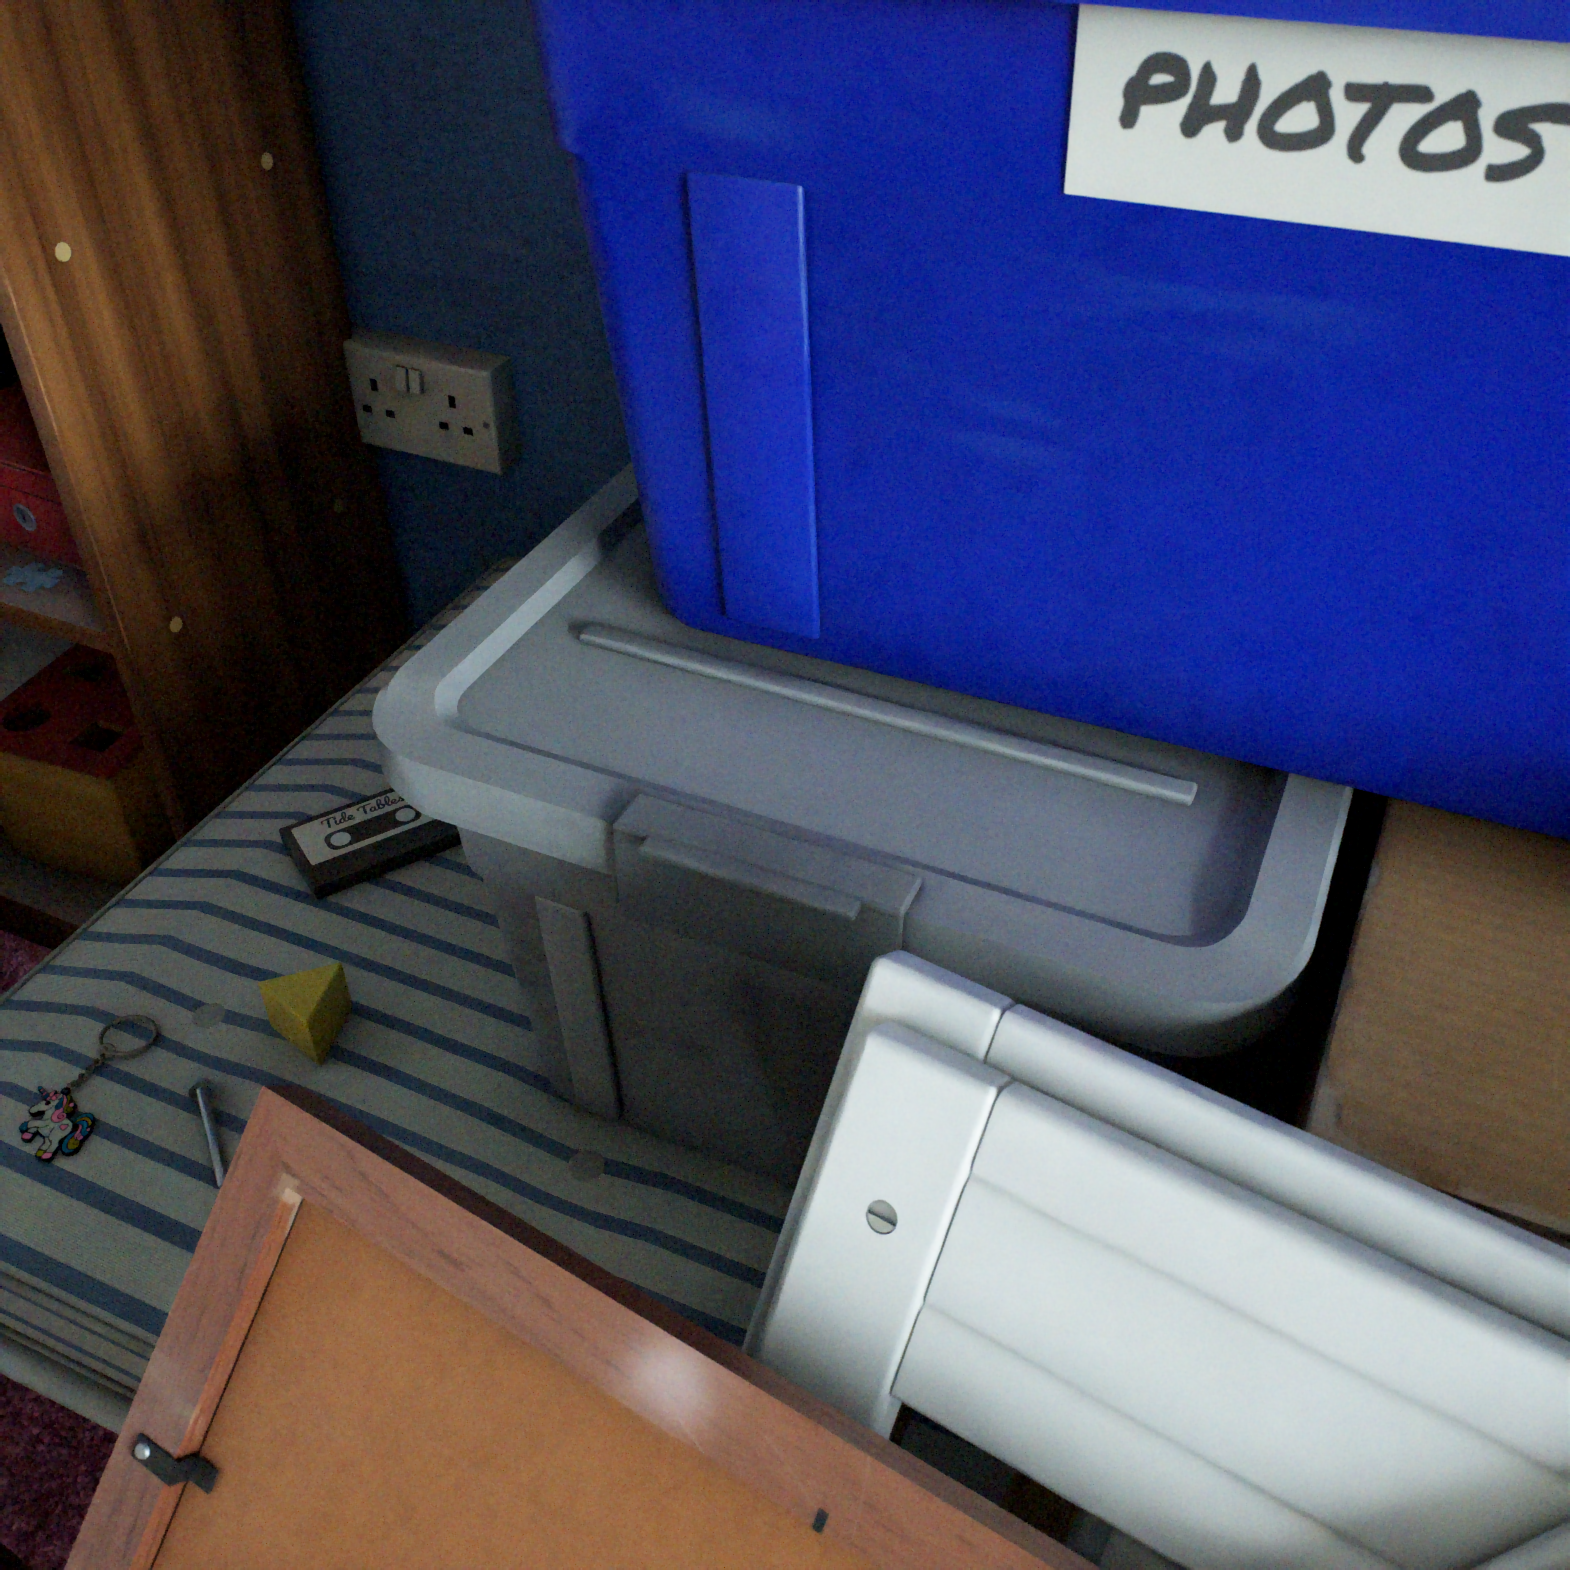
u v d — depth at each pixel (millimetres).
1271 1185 415
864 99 472
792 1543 413
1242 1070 800
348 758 1008
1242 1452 398
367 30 1043
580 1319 438
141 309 984
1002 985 529
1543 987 495
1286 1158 413
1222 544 524
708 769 595
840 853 546
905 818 572
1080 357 501
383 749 607
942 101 462
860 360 536
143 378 1001
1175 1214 405
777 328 538
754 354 549
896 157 479
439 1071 800
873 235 503
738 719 620
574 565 703
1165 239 464
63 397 946
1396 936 513
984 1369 430
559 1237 723
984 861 553
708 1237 721
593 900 639
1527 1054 473
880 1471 397
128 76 927
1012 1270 426
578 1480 440
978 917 528
